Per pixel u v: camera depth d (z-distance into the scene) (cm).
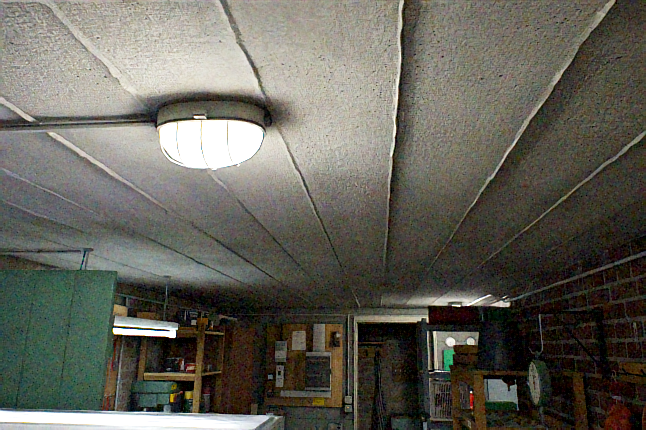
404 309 548.6
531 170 120.9
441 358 532.5
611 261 207.0
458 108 89.8
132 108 91.7
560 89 83.2
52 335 159.7
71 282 163.8
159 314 381.4
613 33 68.2
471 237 194.4
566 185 131.4
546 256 230.9
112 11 64.7
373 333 686.9
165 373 375.7
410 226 178.2
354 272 290.0
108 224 179.6
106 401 328.8
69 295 162.8
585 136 101.2
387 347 680.5
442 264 258.9
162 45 72.0
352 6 63.1
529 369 221.3
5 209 163.1
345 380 537.2
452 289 367.5
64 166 122.0
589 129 98.0
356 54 73.5
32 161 118.9
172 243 214.0
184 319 388.7
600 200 142.8
